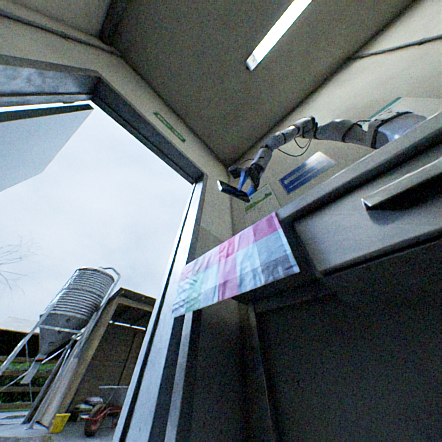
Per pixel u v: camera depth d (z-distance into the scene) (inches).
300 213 14.59
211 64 63.62
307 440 17.36
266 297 27.98
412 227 8.87
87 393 190.25
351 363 18.25
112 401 122.56
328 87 61.42
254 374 24.43
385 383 15.96
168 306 24.74
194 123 77.75
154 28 57.25
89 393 191.34
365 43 59.81
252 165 29.80
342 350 19.33
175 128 63.04
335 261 10.63
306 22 56.36
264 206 46.56
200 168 60.09
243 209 53.98
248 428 21.36
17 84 26.41
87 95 41.53
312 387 19.35
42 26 33.35
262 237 15.09
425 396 14.17
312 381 19.64
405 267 10.21
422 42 38.83
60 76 31.99
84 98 42.12
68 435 109.78
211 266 18.32
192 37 58.73
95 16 47.95
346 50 61.04
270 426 18.26
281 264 11.98
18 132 31.49
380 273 10.74
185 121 77.16
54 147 48.52
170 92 69.61
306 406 18.82
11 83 25.58
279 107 73.37
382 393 15.76
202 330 24.27
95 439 100.92
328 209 13.20
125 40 59.21
